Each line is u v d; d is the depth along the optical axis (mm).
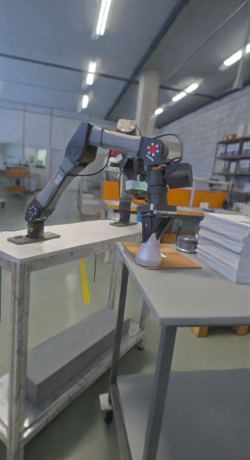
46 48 6173
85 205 5550
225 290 602
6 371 1293
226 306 520
